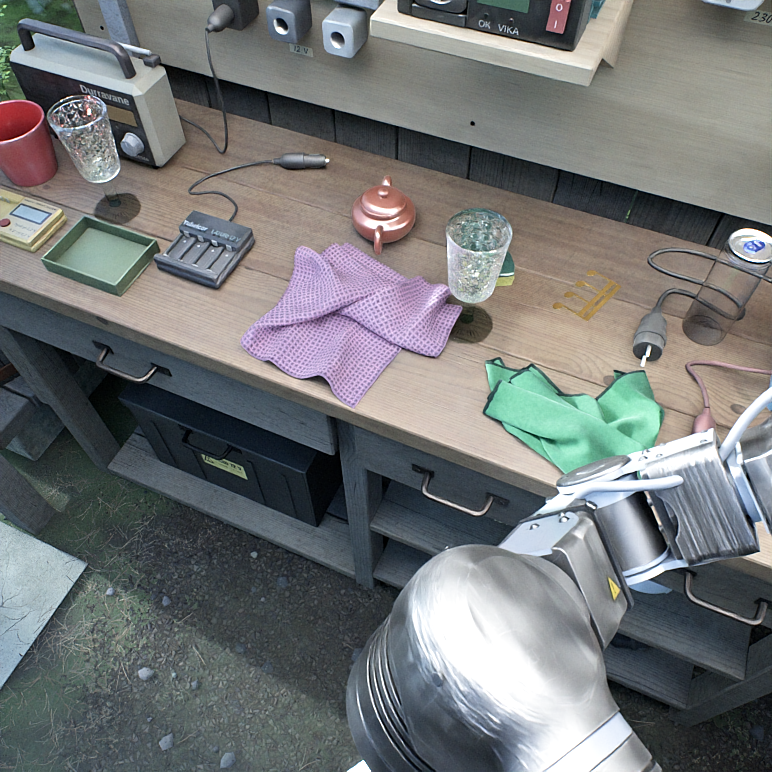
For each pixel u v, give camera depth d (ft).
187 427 4.595
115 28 3.760
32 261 3.327
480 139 3.447
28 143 3.412
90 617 4.968
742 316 3.093
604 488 1.552
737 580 2.688
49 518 5.380
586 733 0.927
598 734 0.936
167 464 5.465
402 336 2.962
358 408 2.849
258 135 3.875
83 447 5.290
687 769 4.418
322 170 3.702
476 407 2.850
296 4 3.188
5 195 3.488
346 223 3.470
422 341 2.958
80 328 3.402
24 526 5.212
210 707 4.630
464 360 2.986
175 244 3.309
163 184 3.642
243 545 5.272
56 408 4.805
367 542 4.312
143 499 5.490
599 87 2.995
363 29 3.195
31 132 3.392
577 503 1.578
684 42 2.717
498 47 2.083
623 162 3.224
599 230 3.437
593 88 3.010
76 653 4.828
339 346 2.929
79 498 5.494
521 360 2.985
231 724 4.571
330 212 3.516
